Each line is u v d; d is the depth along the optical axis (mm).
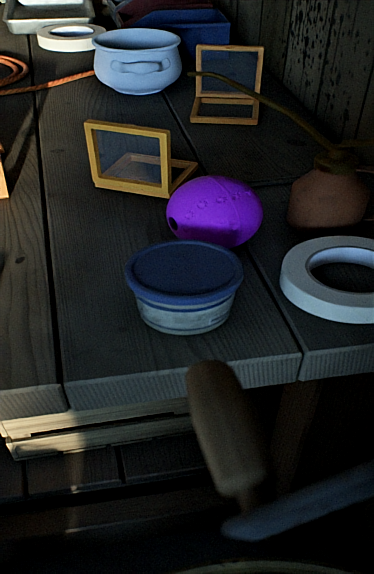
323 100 861
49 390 474
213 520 1033
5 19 1174
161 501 998
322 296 525
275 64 1024
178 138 826
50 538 964
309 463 868
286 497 241
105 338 514
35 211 675
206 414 284
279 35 982
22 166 760
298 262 565
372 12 689
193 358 496
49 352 500
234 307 547
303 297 533
